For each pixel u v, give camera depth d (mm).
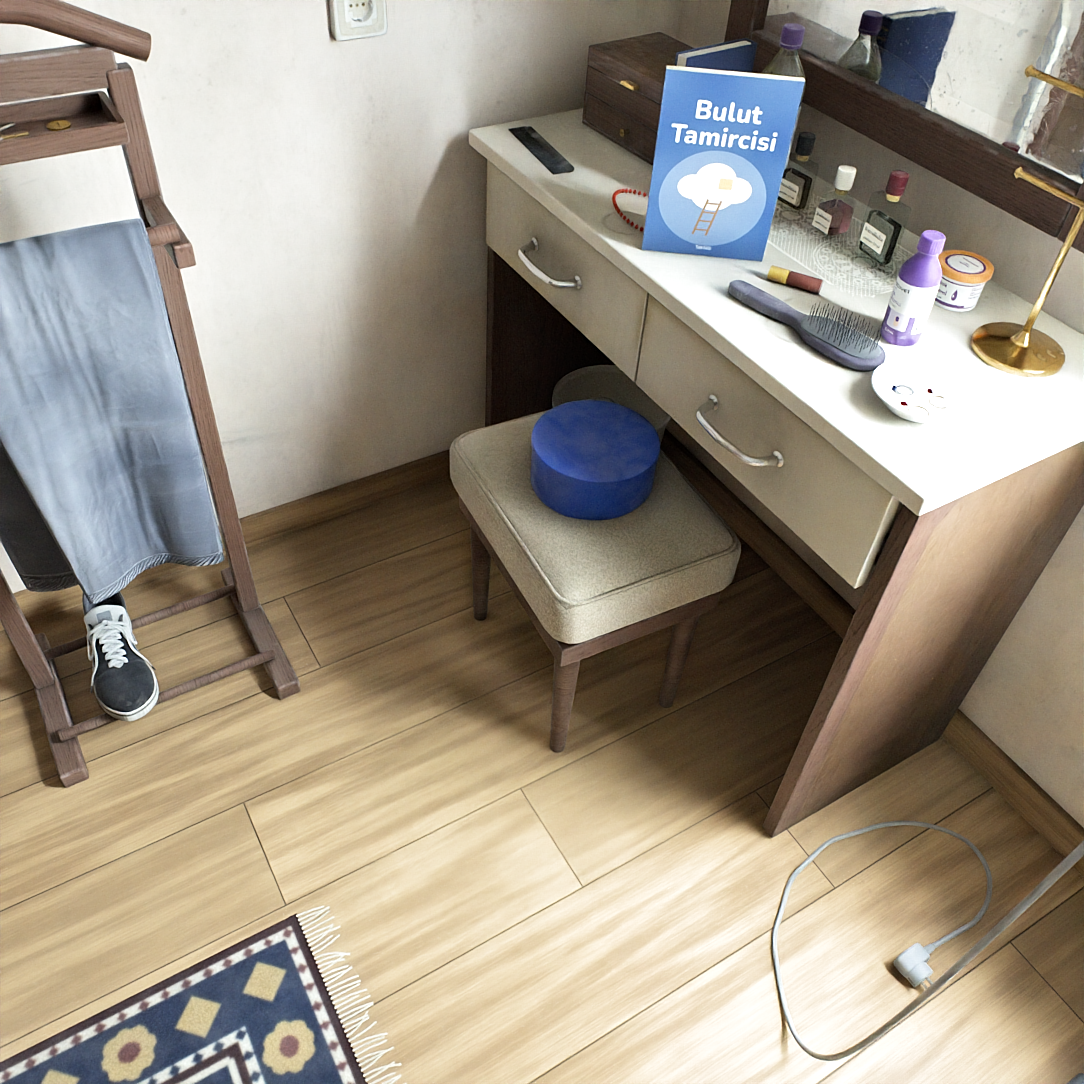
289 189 1519
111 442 1227
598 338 1453
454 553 1950
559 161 1488
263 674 1718
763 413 1174
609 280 1374
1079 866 1512
